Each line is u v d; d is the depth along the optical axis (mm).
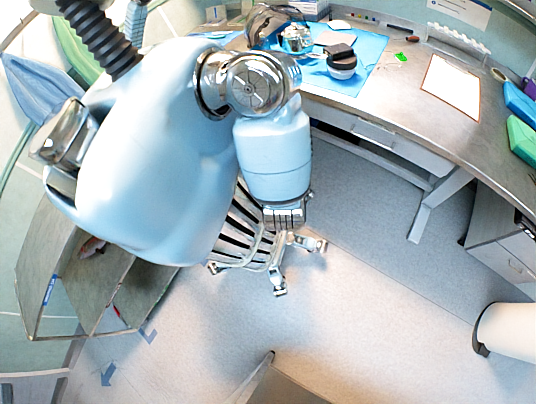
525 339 283
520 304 461
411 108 456
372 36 613
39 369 912
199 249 336
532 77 273
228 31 874
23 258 663
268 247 887
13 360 637
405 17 598
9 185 614
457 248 970
